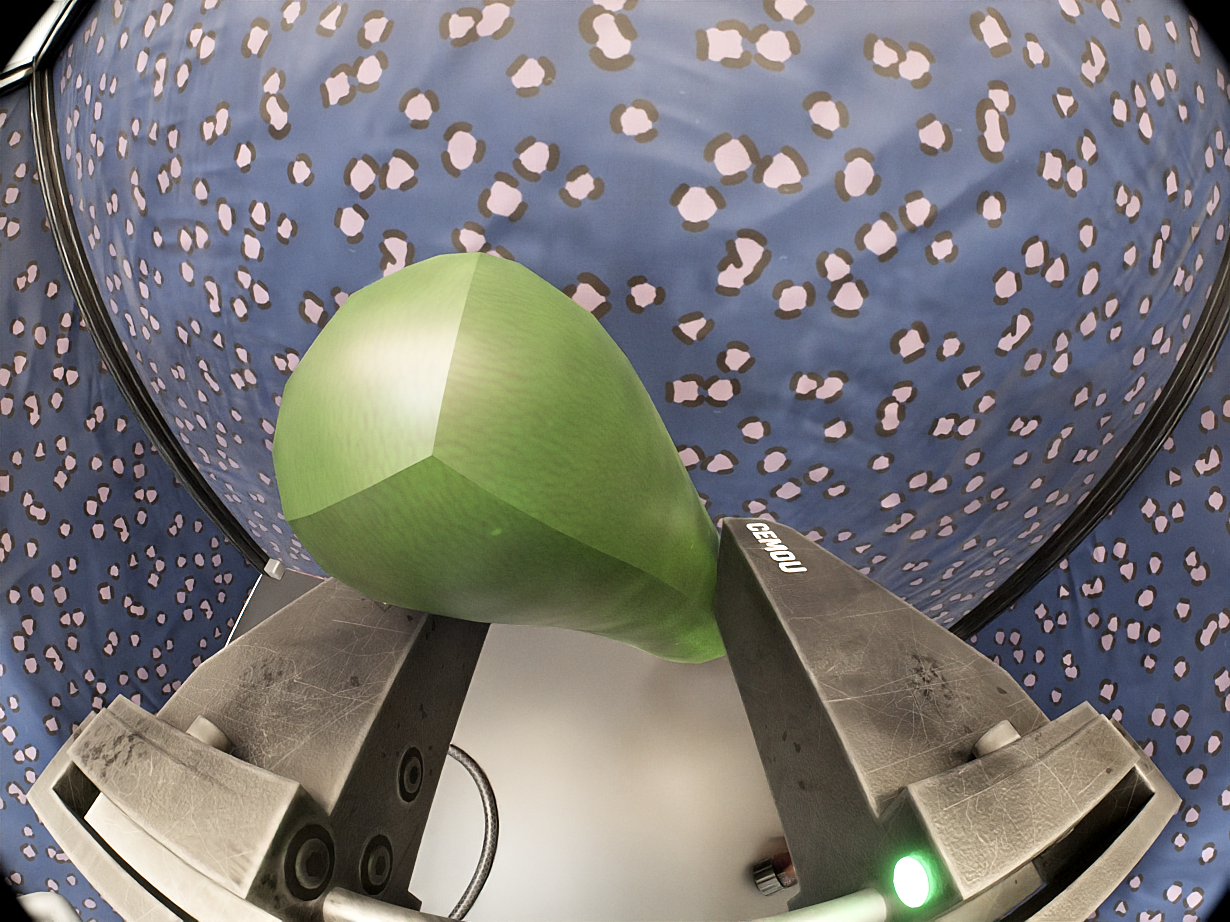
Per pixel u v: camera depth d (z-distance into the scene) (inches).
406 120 4.32
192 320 6.74
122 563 7.99
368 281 6.33
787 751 2.00
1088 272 4.07
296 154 4.44
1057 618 8.91
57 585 4.88
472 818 10.38
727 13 3.10
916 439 7.65
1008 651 11.00
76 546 5.92
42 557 4.37
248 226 5.27
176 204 4.52
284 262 5.93
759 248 5.54
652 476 2.05
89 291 5.19
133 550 8.58
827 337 6.42
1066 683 7.69
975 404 6.76
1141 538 5.85
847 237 5.15
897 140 3.89
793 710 2.02
